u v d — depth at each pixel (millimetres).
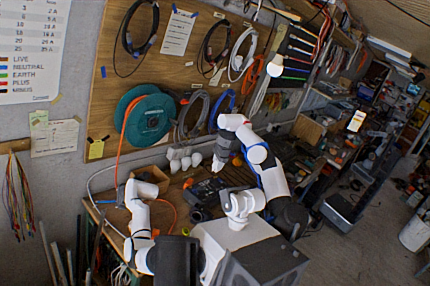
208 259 649
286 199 888
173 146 1606
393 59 3769
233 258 617
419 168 4584
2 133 796
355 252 2819
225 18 1306
